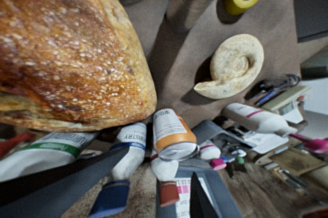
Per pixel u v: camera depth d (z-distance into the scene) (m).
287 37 0.155
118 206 0.075
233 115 0.199
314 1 0.459
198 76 0.162
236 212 0.230
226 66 0.124
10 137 0.155
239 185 1.282
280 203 1.490
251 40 0.116
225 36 0.134
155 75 0.145
